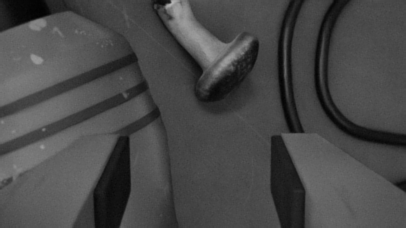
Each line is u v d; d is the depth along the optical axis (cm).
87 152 11.8
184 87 32.9
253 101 34.7
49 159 11.4
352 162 11.1
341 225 8.4
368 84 38.6
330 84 37.2
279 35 35.9
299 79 36.2
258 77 35.0
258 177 34.5
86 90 20.3
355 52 38.3
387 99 39.2
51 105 19.8
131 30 31.8
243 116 34.3
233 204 33.6
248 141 34.4
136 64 22.8
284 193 10.9
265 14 35.5
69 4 30.4
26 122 19.7
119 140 12.7
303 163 11.1
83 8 30.7
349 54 38.1
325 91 36.2
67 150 11.9
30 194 9.6
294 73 36.1
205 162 33.1
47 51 20.2
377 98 38.8
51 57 20.0
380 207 9.0
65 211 8.9
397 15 40.1
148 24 32.2
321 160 11.2
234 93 34.2
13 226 8.4
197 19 33.5
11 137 19.7
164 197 22.5
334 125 37.1
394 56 39.7
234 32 34.5
